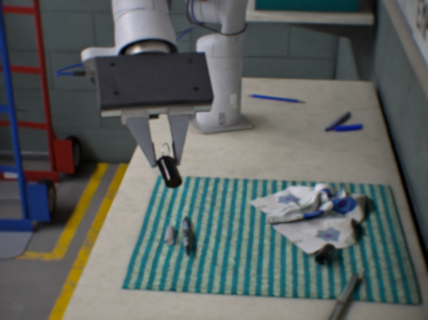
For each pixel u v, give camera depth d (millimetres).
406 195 1495
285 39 3349
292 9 2077
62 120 3628
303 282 1163
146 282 1161
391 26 1809
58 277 2838
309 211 1338
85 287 1155
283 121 1748
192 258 1222
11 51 3477
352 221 1302
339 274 1183
